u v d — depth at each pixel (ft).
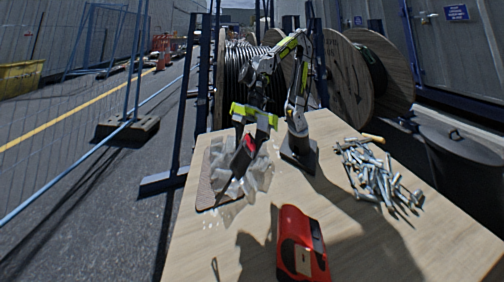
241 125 1.326
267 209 1.152
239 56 4.054
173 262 0.883
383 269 0.848
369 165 1.398
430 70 6.606
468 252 0.902
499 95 4.888
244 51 4.122
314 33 5.751
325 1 13.811
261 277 0.828
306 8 12.149
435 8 6.502
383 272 0.837
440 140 2.921
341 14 11.730
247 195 1.253
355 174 1.426
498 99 4.860
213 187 1.305
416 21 7.156
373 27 6.646
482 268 0.837
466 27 5.631
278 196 1.243
